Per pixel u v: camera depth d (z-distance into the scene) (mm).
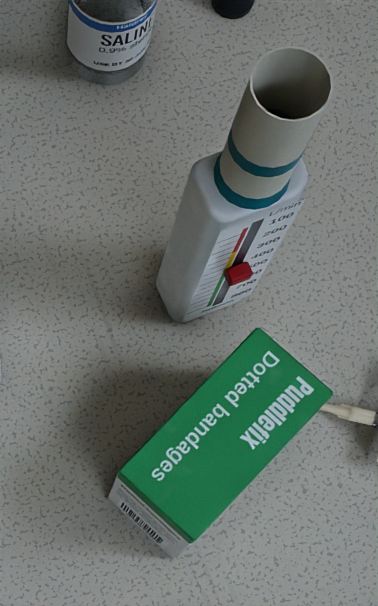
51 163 602
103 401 574
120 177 599
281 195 449
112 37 562
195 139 602
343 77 607
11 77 613
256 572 554
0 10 622
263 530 558
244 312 581
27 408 574
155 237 591
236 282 510
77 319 583
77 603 553
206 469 489
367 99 604
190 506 486
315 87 398
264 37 613
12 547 560
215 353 577
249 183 431
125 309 584
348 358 574
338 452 565
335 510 559
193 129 603
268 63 393
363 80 606
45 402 575
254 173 422
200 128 603
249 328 579
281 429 491
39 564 558
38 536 561
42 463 568
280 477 563
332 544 555
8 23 620
